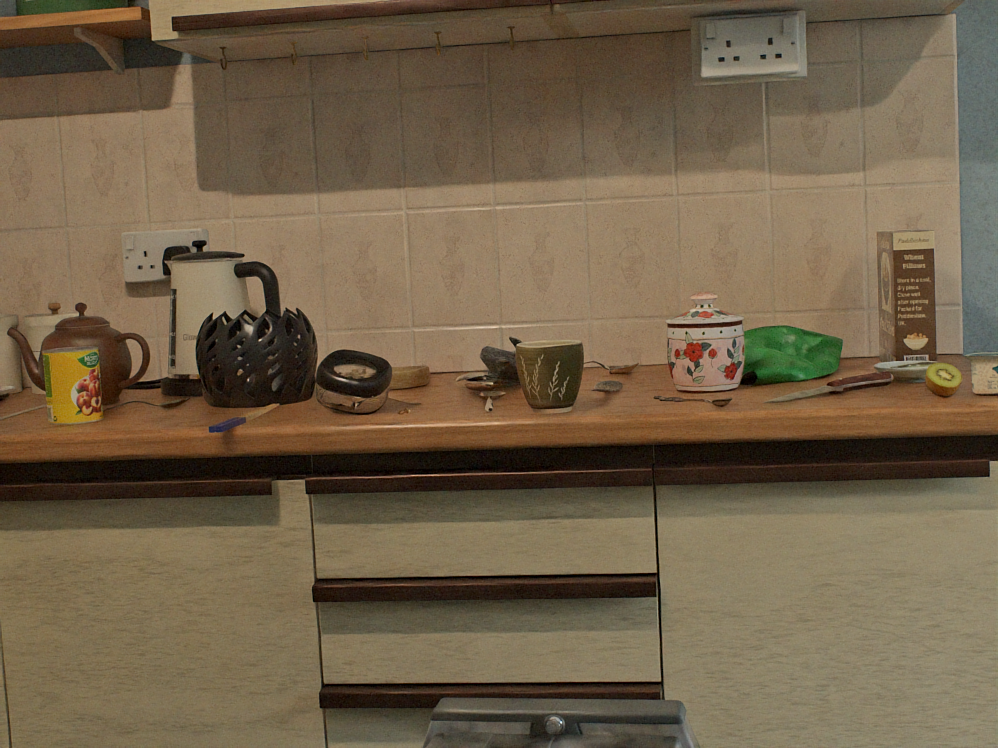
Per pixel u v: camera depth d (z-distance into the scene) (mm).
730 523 1882
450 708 1191
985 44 2344
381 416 1971
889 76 2361
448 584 1914
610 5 2112
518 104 2445
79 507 1998
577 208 2450
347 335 2525
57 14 2327
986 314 2388
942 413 1808
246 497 1964
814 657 1886
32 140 2563
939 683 1868
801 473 1837
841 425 1826
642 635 1913
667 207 2430
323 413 2035
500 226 2470
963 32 2346
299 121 2497
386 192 2490
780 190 2403
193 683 2003
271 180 2514
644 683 1923
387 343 2517
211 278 2334
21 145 2567
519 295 2478
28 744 2045
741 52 2193
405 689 1948
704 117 2407
